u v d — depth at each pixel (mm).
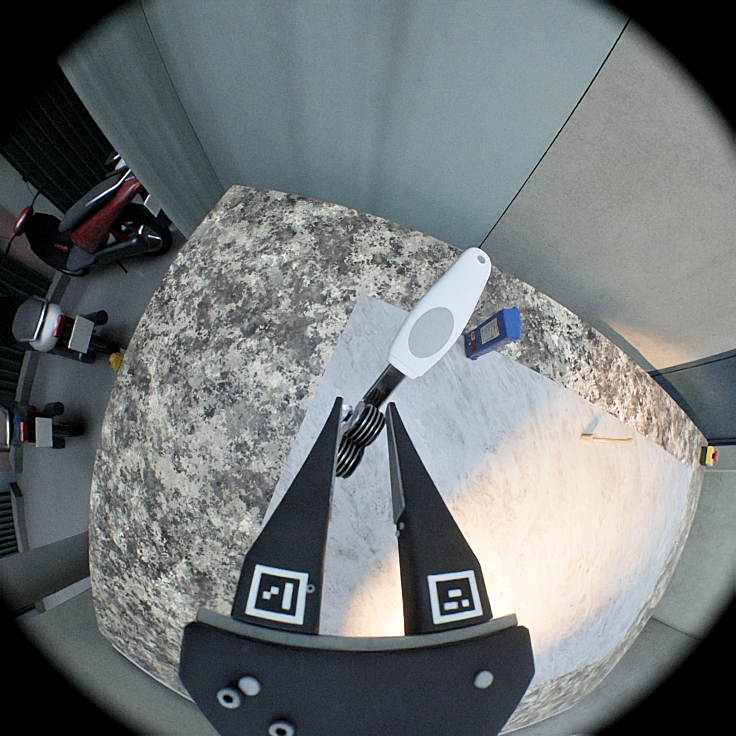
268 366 331
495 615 257
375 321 349
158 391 313
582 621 234
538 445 323
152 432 299
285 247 370
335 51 160
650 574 244
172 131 320
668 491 303
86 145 816
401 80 190
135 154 390
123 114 228
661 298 253
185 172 475
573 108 123
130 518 262
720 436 318
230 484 294
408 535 78
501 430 326
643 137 87
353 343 341
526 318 366
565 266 364
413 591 59
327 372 332
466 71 148
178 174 485
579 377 351
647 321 320
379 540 288
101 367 1259
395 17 98
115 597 204
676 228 141
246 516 286
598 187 196
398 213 453
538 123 171
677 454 327
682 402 415
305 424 317
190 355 328
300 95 242
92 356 1027
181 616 225
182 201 628
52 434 731
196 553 264
